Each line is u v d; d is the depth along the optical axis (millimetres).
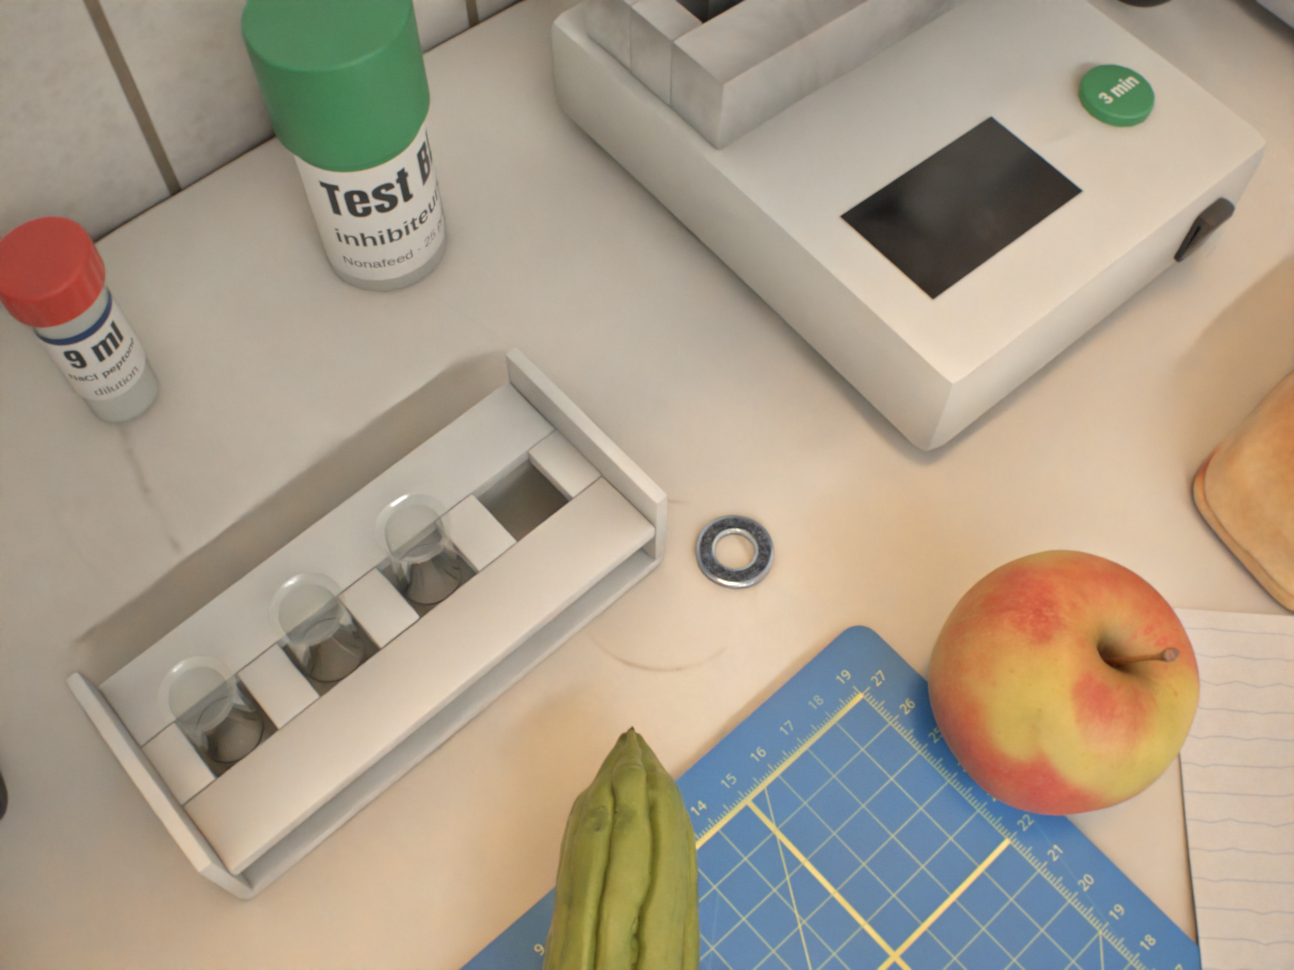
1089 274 329
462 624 303
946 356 316
